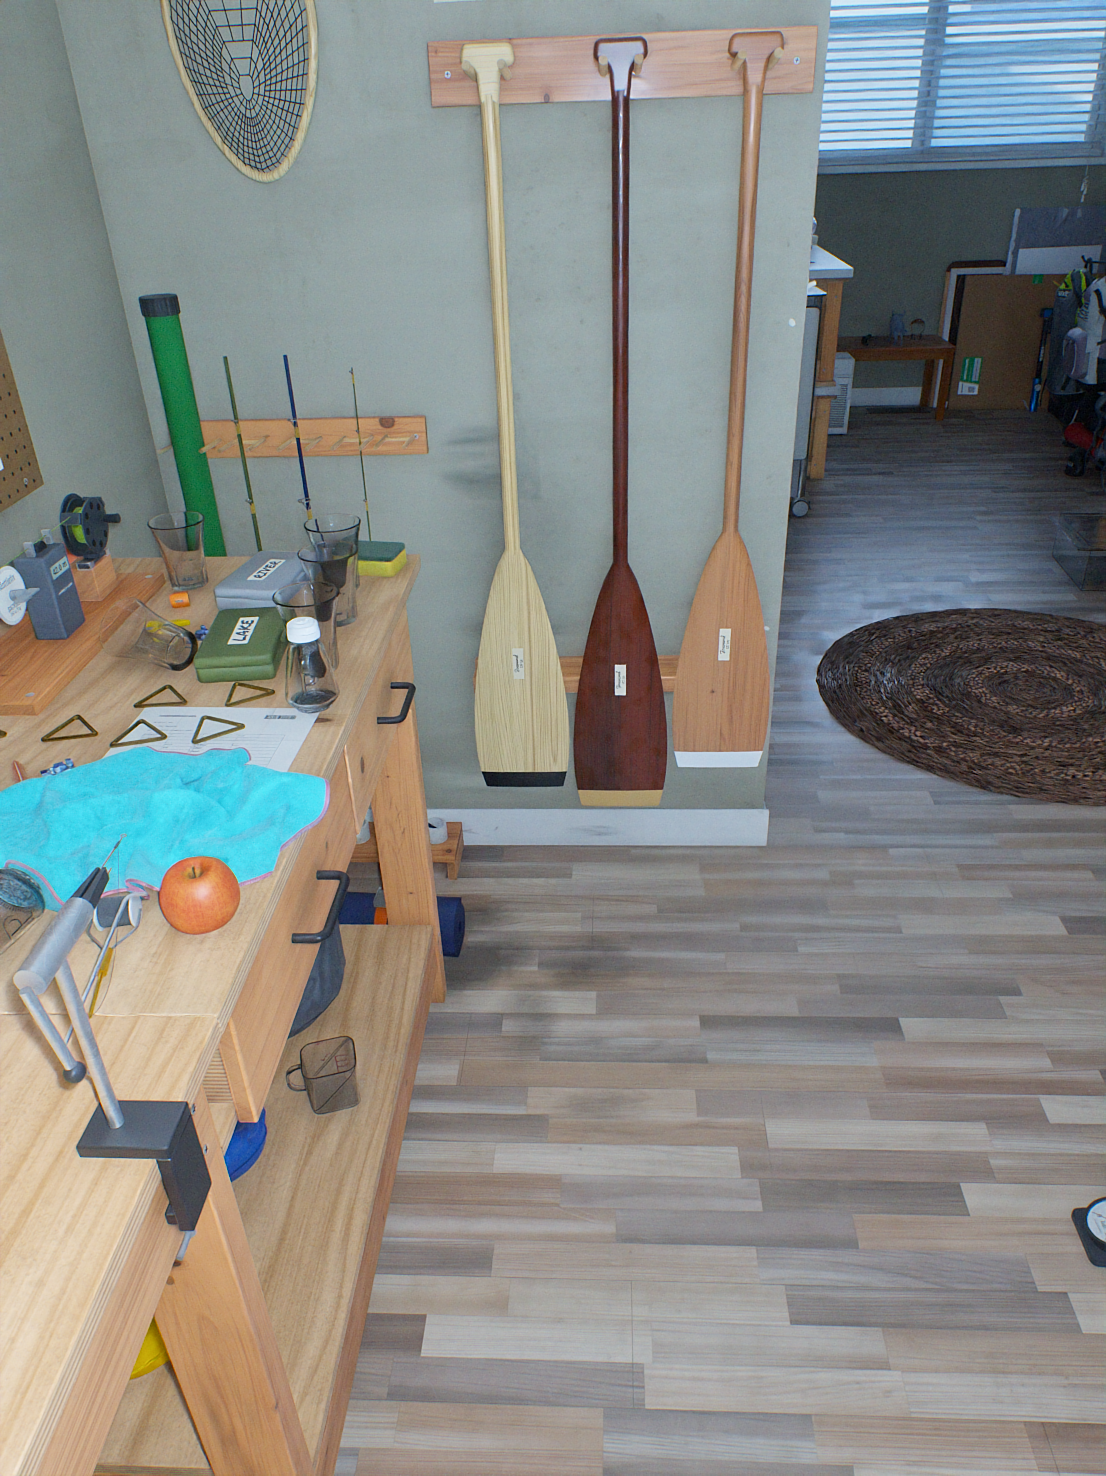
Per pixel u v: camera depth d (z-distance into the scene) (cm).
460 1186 170.9
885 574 388.7
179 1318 96.1
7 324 156.9
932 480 484.2
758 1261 158.1
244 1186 148.8
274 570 151.4
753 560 213.3
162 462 208.9
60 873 93.2
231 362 198.4
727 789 241.5
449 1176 172.5
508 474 197.9
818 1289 154.0
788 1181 169.7
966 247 566.9
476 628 224.0
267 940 95.4
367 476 208.3
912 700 304.7
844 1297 152.9
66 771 110.3
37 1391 56.7
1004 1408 139.2
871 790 266.1
